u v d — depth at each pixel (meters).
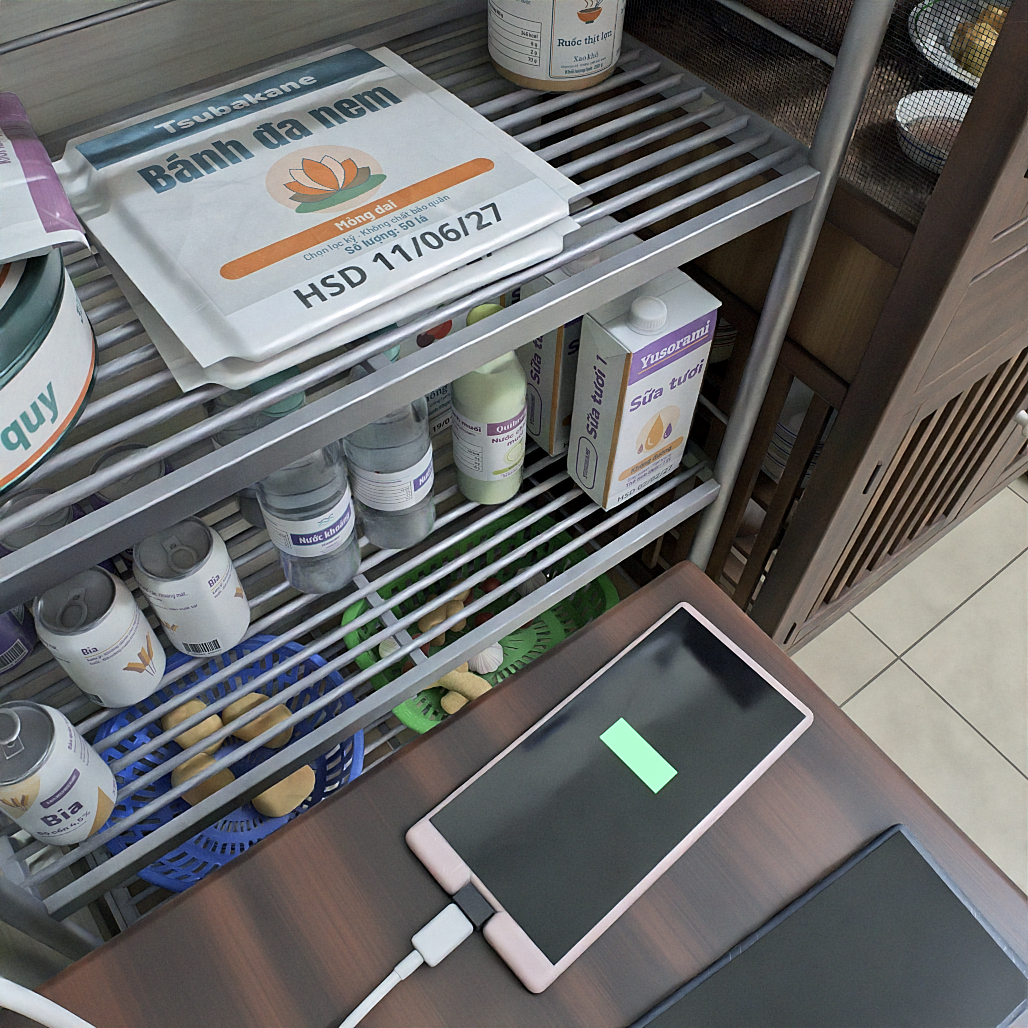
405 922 0.341
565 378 0.792
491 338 0.501
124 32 0.628
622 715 0.382
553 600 0.797
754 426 0.802
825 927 0.334
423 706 1.091
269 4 0.678
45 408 0.427
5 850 0.648
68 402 0.443
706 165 0.598
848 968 0.326
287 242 0.486
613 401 0.732
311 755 0.709
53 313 0.422
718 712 0.384
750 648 0.412
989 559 1.440
